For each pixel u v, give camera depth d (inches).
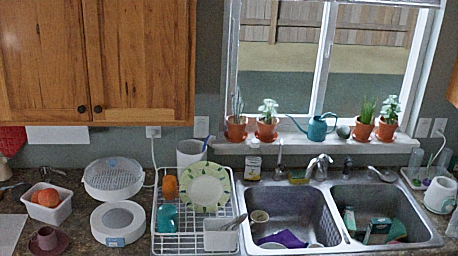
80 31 57.19
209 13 70.18
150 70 60.97
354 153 85.22
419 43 78.86
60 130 73.35
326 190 79.55
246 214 63.07
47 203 65.60
